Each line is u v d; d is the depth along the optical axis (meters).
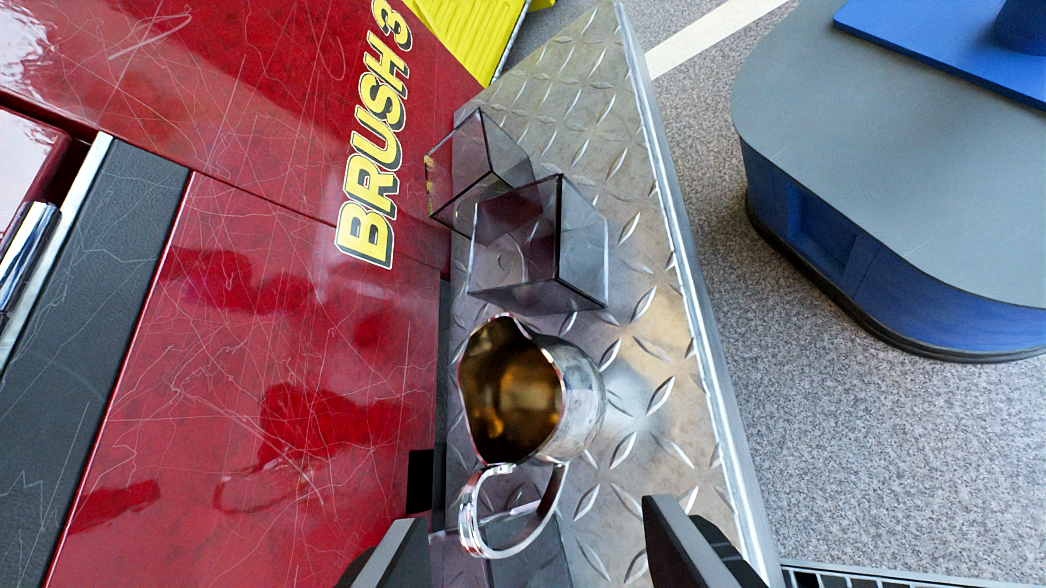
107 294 0.185
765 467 0.597
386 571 0.069
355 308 0.297
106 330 0.181
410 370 0.325
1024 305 0.295
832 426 0.562
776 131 0.445
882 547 0.499
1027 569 0.428
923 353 0.509
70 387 0.168
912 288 0.380
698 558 0.064
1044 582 0.419
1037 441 0.448
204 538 0.191
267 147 0.272
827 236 0.519
